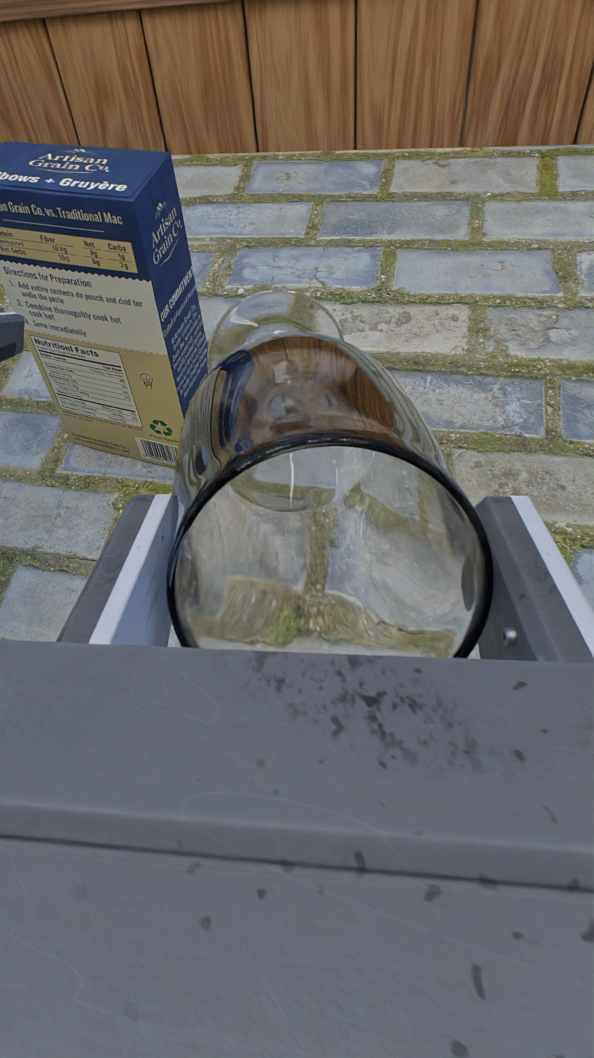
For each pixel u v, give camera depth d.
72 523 0.517
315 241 0.649
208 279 0.645
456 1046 0.052
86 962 0.060
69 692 0.081
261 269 0.640
